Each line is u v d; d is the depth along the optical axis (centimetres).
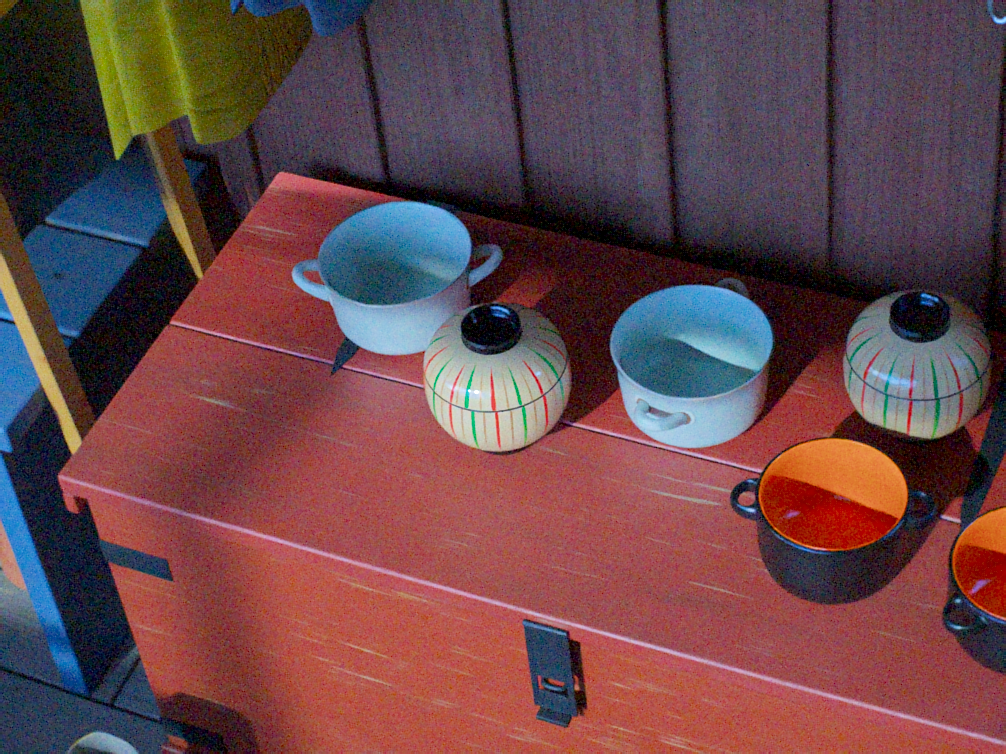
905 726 170.6
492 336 185.6
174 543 197.0
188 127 228.5
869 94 190.3
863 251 203.0
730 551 182.6
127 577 204.4
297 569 191.8
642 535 184.6
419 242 206.5
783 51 189.4
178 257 235.5
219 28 185.6
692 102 199.1
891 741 174.7
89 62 225.9
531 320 187.2
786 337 198.8
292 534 188.1
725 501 186.3
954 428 183.9
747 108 197.0
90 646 236.4
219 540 193.7
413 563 184.7
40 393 208.2
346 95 214.3
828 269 205.0
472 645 189.0
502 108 207.3
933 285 202.3
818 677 173.1
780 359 197.0
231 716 214.3
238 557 194.3
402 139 217.2
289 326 205.5
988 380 183.4
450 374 184.7
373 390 198.9
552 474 190.1
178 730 220.5
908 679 172.1
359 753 209.2
